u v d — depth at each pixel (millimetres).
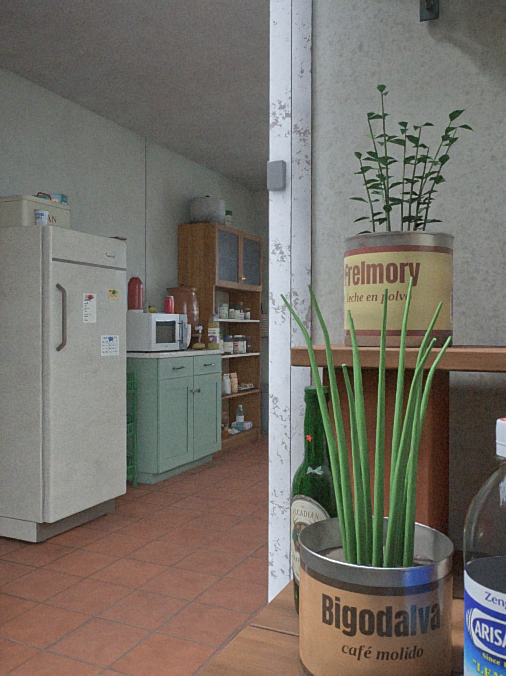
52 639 2003
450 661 465
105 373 3156
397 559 496
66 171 3812
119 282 3257
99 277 3107
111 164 4216
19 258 2872
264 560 2690
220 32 2950
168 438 4053
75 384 2950
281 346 882
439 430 688
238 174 5665
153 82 3551
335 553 524
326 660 453
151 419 3967
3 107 3357
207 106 3933
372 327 669
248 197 6233
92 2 2681
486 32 766
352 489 670
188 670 1823
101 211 4122
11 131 3410
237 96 3762
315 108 861
